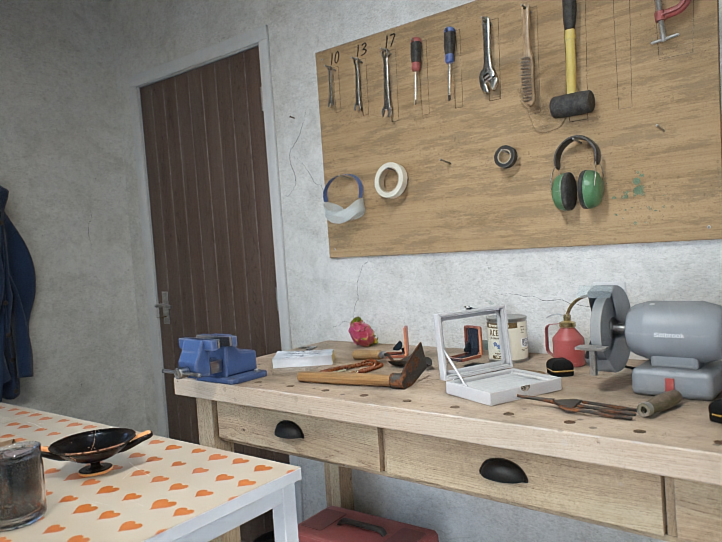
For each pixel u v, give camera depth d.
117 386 3.076
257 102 2.510
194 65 2.718
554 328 1.821
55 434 1.611
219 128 2.666
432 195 2.018
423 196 2.039
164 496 1.148
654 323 1.315
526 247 1.835
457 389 1.412
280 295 2.495
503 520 1.974
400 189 2.033
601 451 1.092
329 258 2.335
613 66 1.650
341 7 2.208
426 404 1.368
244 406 1.759
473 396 1.366
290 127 2.406
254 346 2.639
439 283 2.049
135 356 3.151
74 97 2.947
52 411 2.841
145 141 3.001
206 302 2.817
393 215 2.119
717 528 1.044
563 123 1.741
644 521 1.114
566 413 1.237
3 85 2.718
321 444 1.586
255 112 2.522
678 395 1.235
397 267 2.147
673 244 1.612
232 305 2.706
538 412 1.255
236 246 2.659
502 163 1.811
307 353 1.938
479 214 1.920
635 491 1.119
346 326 2.310
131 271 3.143
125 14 3.008
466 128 1.925
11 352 2.588
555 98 1.687
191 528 1.044
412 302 2.120
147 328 3.112
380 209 2.150
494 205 1.887
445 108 1.964
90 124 3.001
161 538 1.001
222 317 2.754
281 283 2.486
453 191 1.970
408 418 1.341
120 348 3.091
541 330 1.847
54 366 2.850
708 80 1.521
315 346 2.213
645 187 1.624
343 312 2.314
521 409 1.283
